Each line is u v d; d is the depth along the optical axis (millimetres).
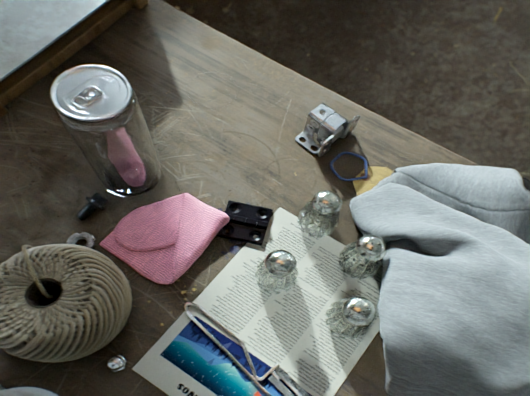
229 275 551
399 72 1686
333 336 530
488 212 534
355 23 1764
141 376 505
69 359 469
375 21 1772
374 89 1652
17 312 430
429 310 460
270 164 613
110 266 471
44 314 431
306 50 1704
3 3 586
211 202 587
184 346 517
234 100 650
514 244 504
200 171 604
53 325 426
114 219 572
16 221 565
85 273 445
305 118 644
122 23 690
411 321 456
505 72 1707
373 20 1773
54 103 426
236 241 568
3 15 579
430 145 637
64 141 610
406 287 477
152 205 578
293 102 654
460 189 556
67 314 431
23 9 584
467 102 1649
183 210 568
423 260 489
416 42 1742
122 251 553
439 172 581
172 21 697
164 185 593
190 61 671
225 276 550
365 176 610
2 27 572
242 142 624
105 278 448
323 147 594
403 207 547
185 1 1760
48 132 614
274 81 666
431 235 497
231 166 609
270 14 1759
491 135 1600
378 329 536
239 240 565
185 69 665
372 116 651
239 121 637
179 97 646
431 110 1629
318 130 623
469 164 629
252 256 561
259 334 526
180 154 612
